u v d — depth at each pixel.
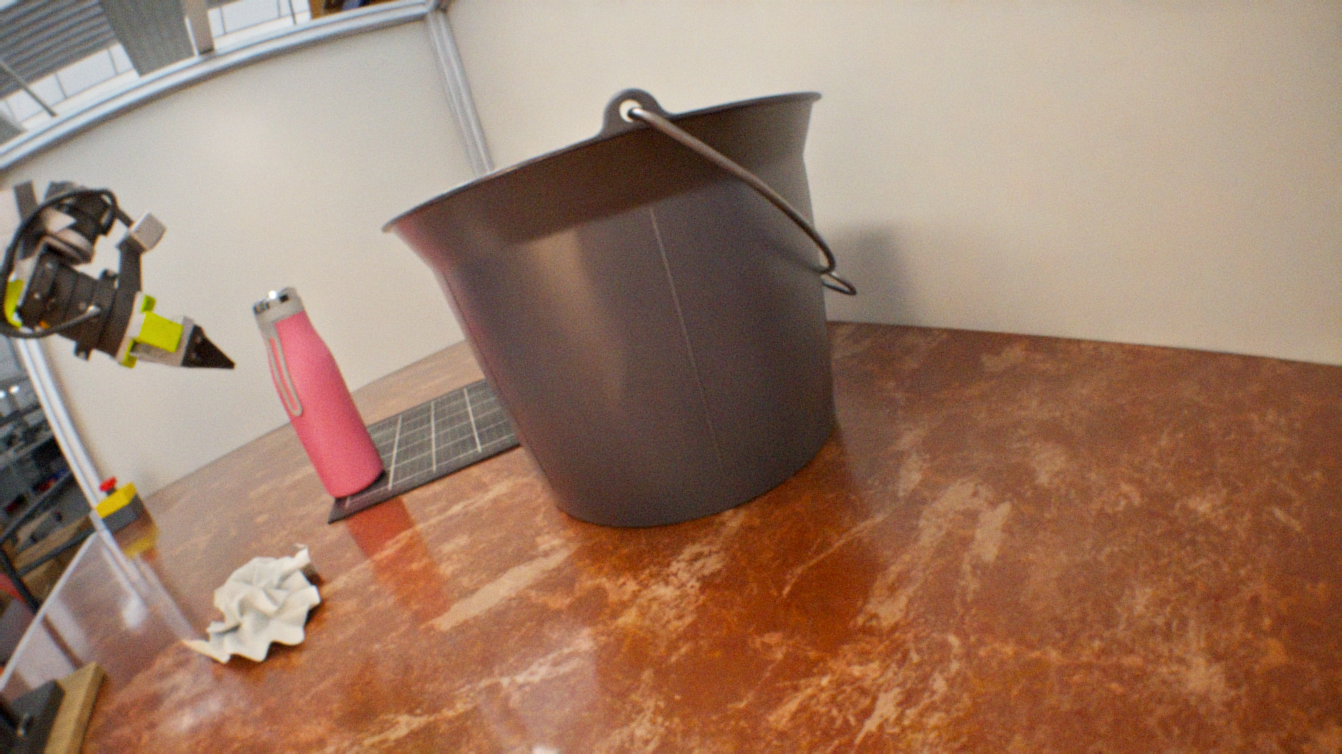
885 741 0.172
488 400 0.704
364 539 0.443
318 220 0.965
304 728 0.241
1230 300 0.277
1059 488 0.259
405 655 0.291
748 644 0.243
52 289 0.275
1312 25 0.150
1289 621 0.119
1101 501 0.236
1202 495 0.203
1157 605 0.167
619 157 0.253
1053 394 0.342
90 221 0.304
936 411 0.378
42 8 3.308
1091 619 0.180
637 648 0.260
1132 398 0.299
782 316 0.326
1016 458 0.298
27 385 6.393
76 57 4.667
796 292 0.333
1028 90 0.346
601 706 0.229
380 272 1.050
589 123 0.806
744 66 0.551
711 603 0.276
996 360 0.415
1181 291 0.309
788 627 0.245
